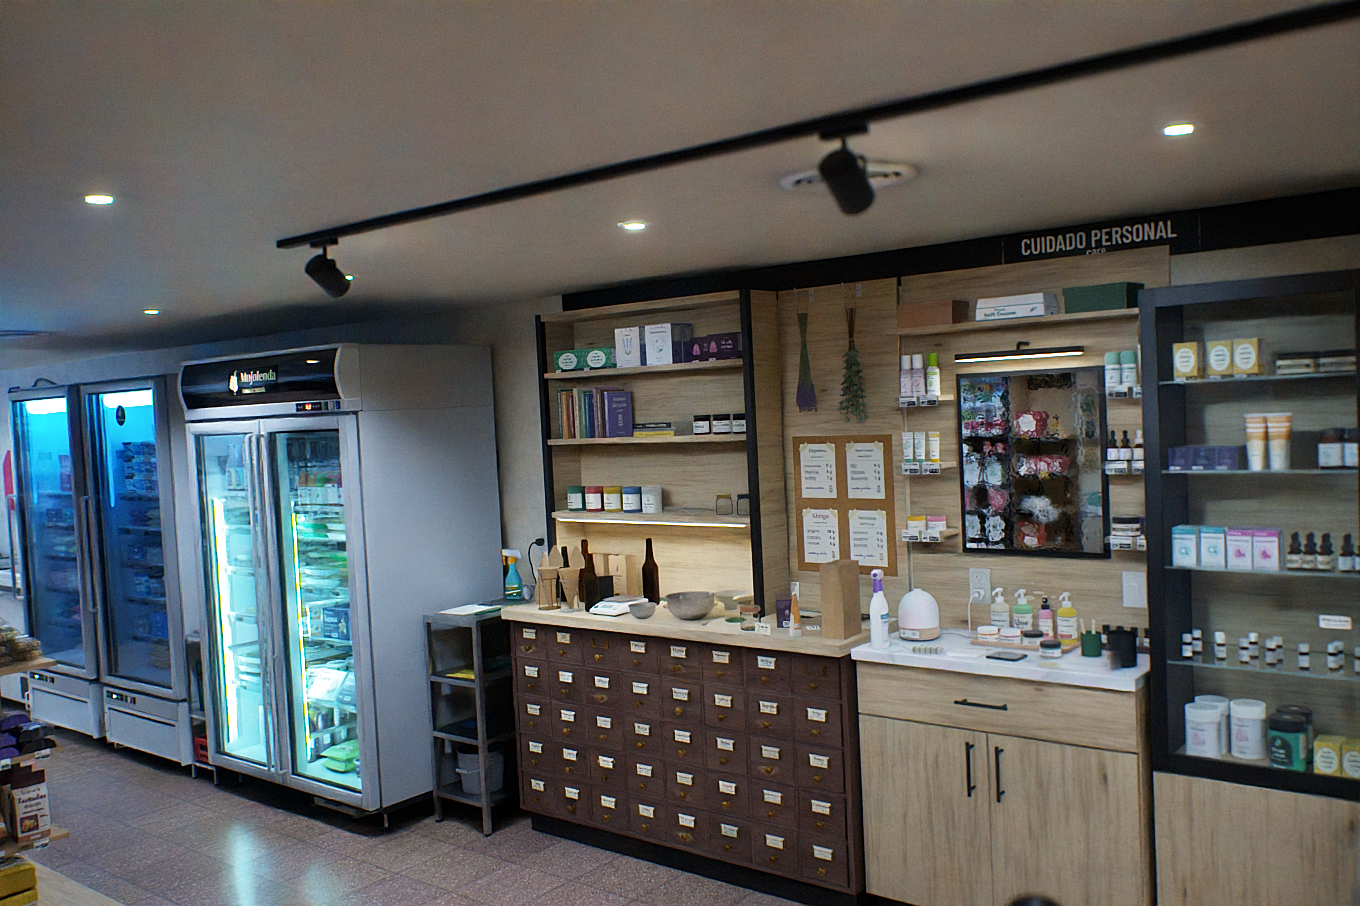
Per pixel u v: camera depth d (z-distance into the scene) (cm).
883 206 316.6
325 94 181.2
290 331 649.1
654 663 434.9
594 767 458.2
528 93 186.3
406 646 498.1
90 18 142.8
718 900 410.9
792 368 441.2
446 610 505.2
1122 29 168.0
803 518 441.5
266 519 518.8
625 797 448.9
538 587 487.1
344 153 221.9
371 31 152.7
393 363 494.3
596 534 510.8
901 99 201.9
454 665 518.3
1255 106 220.3
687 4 148.4
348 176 243.1
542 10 148.0
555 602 488.5
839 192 210.1
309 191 256.9
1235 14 163.6
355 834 494.0
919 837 373.2
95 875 462.7
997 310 374.6
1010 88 189.8
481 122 203.4
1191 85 202.1
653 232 343.5
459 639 520.7
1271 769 311.0
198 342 698.6
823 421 434.2
